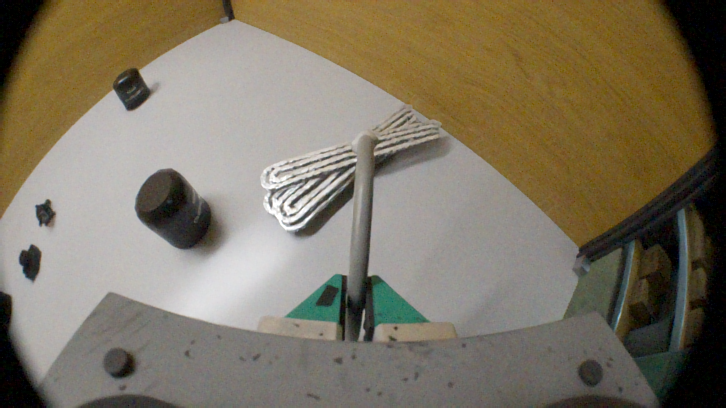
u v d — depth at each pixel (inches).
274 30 18.48
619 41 3.93
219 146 12.43
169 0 15.37
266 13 17.43
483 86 9.67
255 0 17.05
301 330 2.36
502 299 8.93
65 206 10.33
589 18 4.32
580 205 8.84
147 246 9.58
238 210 10.65
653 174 5.03
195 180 11.38
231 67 16.34
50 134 12.64
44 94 10.06
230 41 18.81
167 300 8.50
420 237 10.24
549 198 10.22
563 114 7.42
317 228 10.35
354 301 3.40
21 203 10.16
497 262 9.70
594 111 6.22
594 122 6.45
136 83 13.53
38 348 5.39
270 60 16.55
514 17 6.48
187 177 11.46
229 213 10.56
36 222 9.48
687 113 2.84
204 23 20.21
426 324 2.50
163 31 17.34
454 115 12.06
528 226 10.52
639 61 3.69
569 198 9.21
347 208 10.81
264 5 16.77
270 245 9.94
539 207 11.03
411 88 13.03
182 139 12.77
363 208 3.30
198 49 18.59
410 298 9.06
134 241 9.64
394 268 9.62
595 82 5.57
